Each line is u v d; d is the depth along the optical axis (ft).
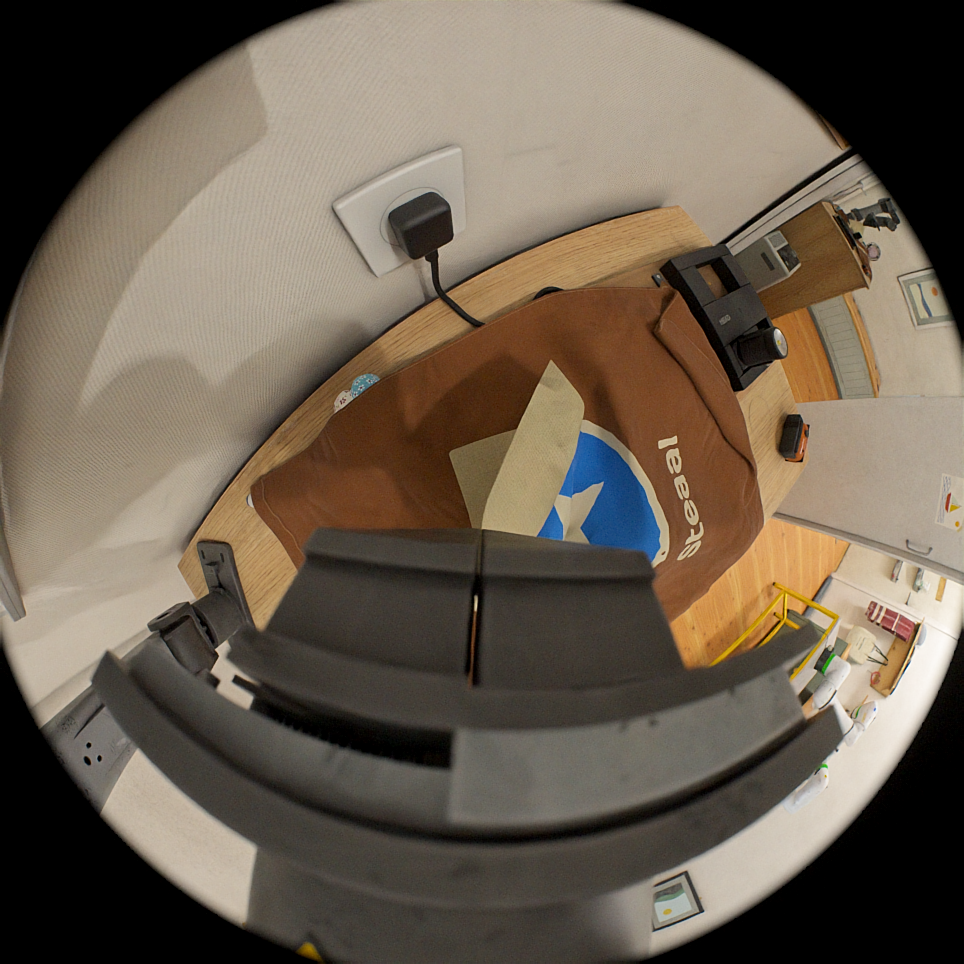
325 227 0.342
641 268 0.681
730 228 1.302
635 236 0.706
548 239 0.808
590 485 0.802
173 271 0.178
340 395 0.674
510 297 0.753
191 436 0.534
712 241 1.591
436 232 0.427
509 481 0.492
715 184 0.551
